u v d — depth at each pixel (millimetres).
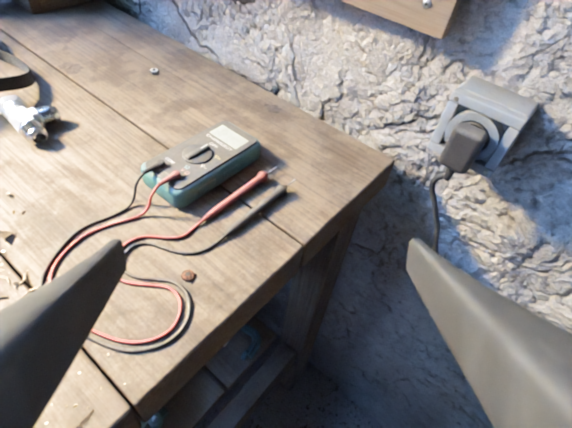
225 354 942
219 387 890
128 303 381
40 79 627
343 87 608
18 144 519
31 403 77
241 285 406
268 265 427
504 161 502
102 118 575
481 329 85
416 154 584
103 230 437
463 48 468
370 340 941
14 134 532
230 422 864
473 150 434
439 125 476
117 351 349
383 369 966
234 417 872
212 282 405
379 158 575
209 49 767
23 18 762
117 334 359
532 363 71
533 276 570
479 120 439
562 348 74
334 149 579
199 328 370
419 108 536
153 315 375
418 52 497
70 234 429
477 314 88
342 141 594
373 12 473
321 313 893
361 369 1053
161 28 834
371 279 815
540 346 74
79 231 431
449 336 100
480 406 796
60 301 89
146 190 485
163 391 349
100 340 351
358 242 763
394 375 946
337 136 602
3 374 70
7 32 720
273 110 633
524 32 419
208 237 445
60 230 432
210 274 412
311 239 459
